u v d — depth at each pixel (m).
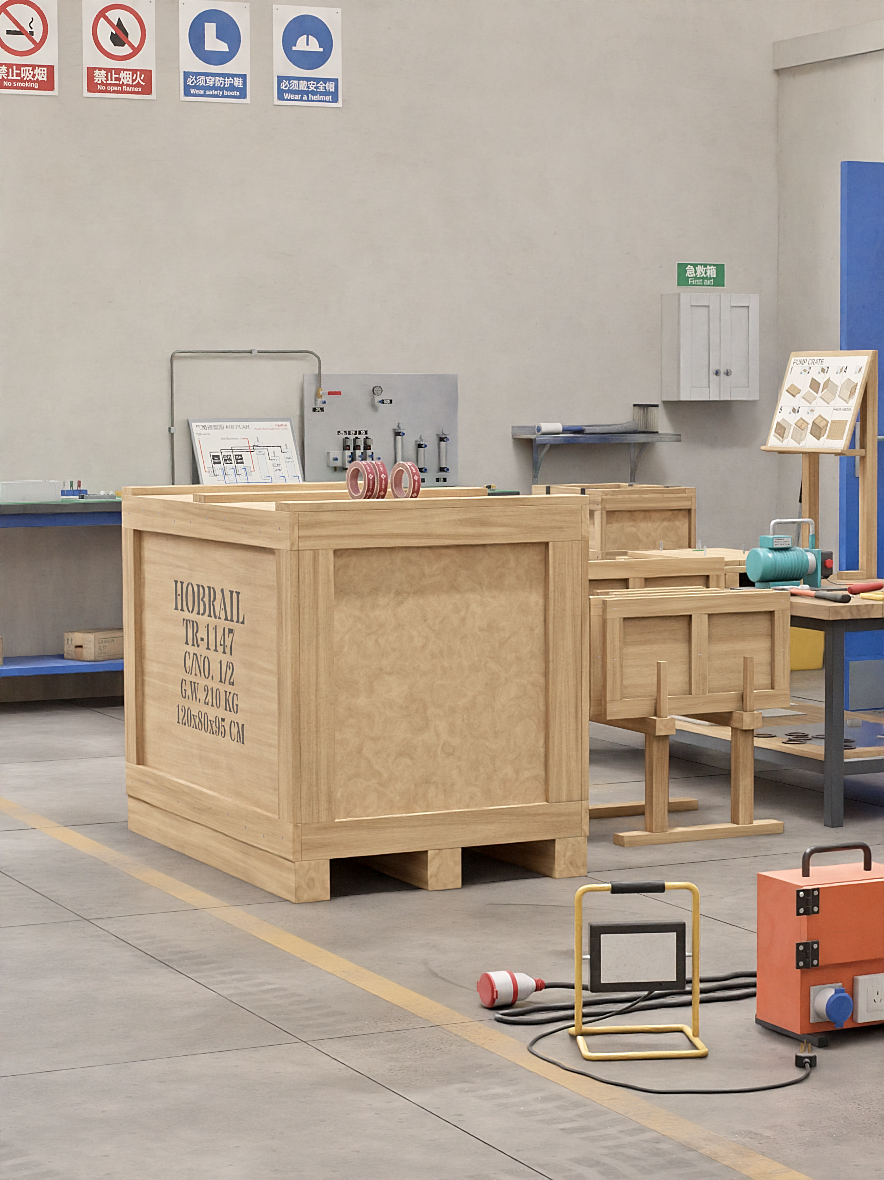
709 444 11.774
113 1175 4.175
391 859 6.709
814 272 11.614
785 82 11.761
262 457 10.759
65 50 10.397
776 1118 4.482
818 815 7.626
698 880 6.640
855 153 11.303
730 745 7.879
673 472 11.704
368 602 6.427
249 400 10.823
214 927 6.093
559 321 11.413
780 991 5.032
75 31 10.410
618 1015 5.224
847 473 9.843
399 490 6.752
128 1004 5.335
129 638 7.361
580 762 6.682
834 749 7.396
